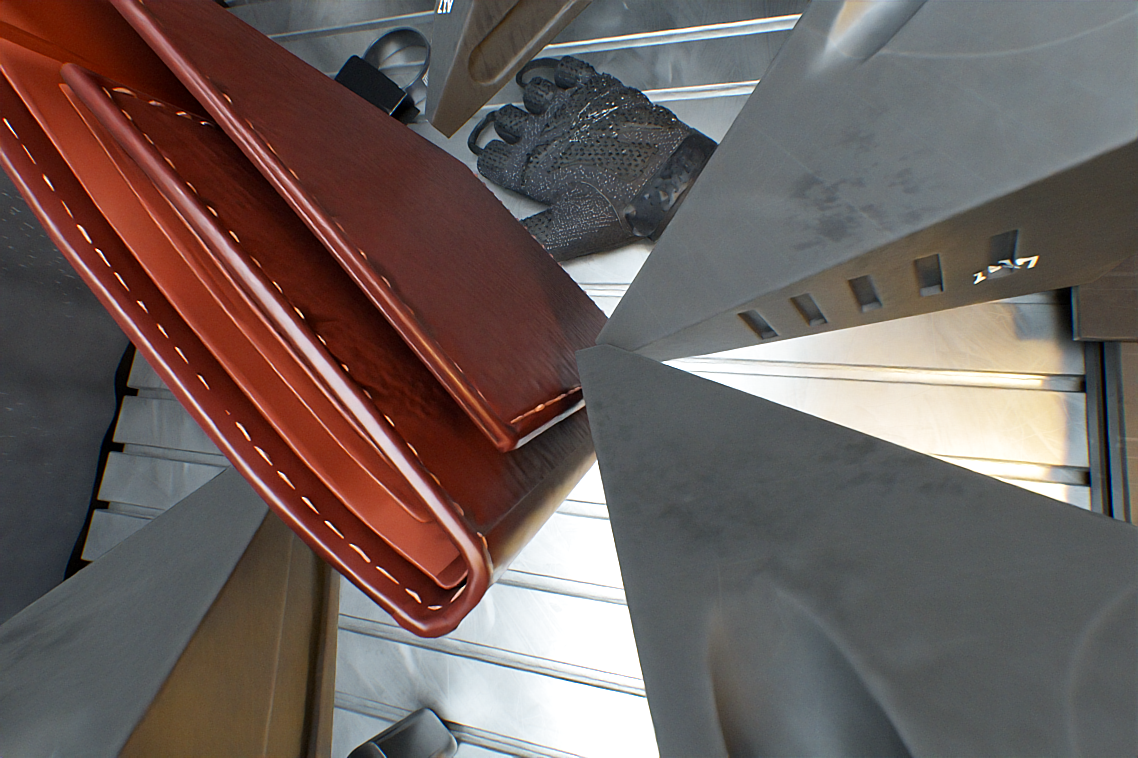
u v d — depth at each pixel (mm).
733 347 77
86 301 525
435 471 53
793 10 435
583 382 65
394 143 99
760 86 62
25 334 487
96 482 1006
